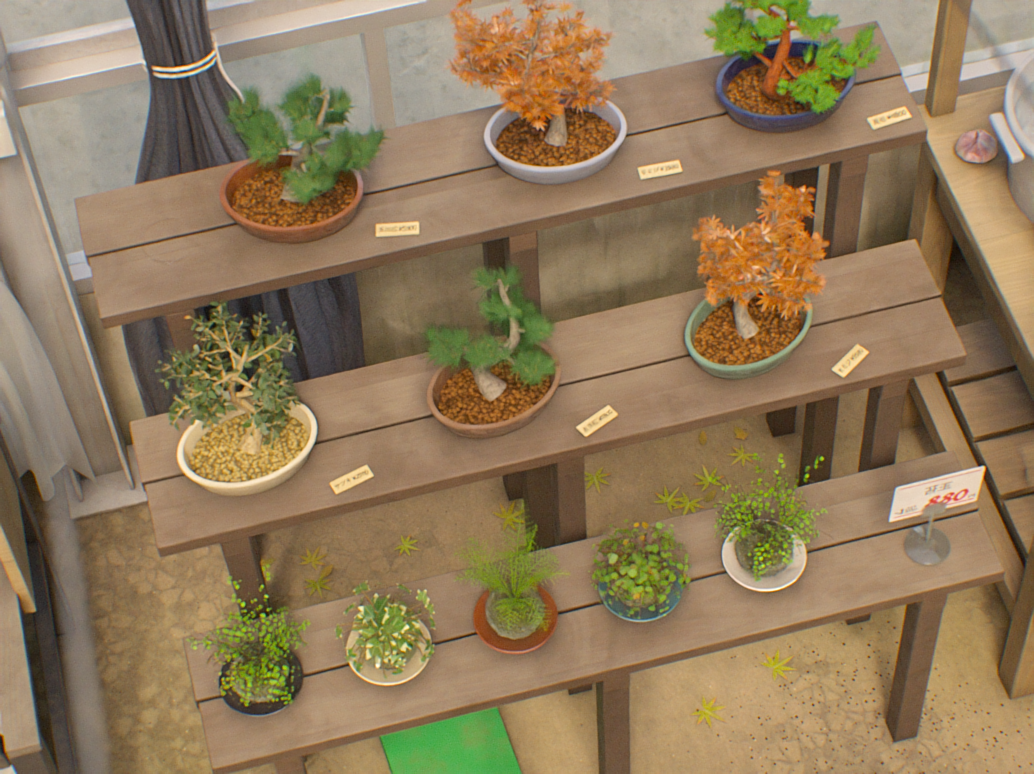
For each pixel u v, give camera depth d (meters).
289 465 3.274
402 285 4.091
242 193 3.284
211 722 3.365
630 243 4.159
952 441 3.947
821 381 3.370
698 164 3.305
